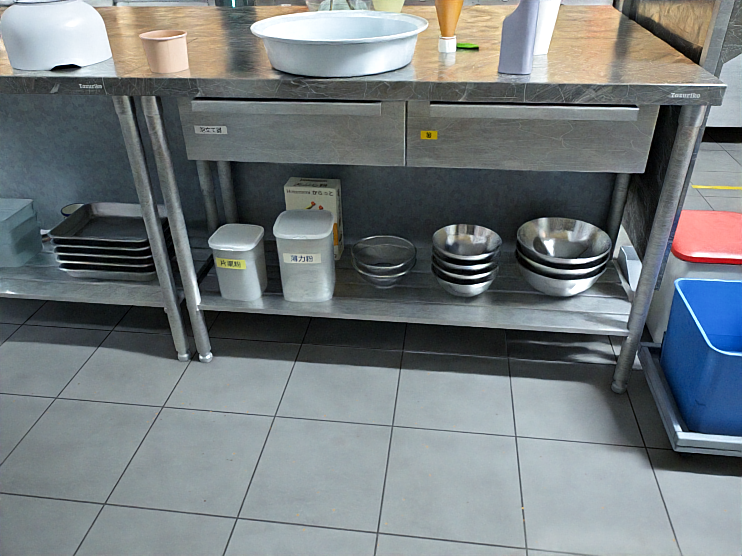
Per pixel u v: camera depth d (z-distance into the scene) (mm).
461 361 1684
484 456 1393
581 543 1199
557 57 1327
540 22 1309
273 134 1303
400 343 1759
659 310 1637
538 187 1732
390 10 1441
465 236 1631
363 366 1674
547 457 1386
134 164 1389
